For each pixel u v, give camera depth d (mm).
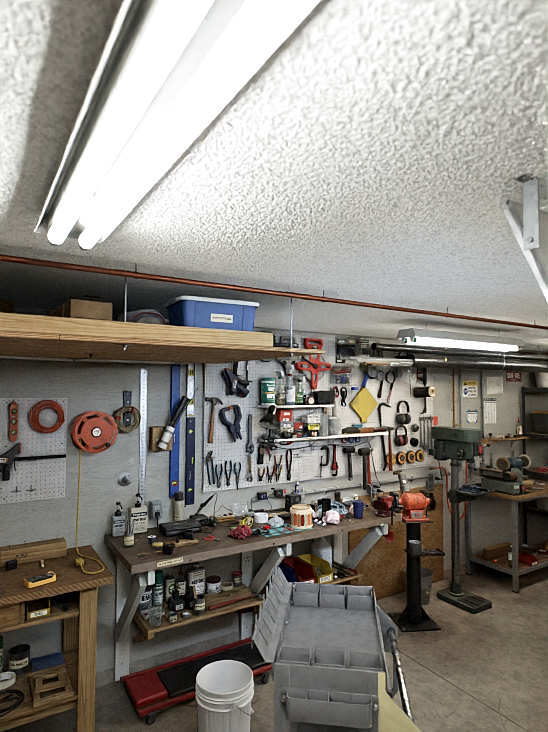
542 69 711
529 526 5618
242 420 3639
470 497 4239
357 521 3453
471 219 1346
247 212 1298
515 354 4768
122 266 1885
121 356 2730
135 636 3054
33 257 1767
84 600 2535
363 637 1799
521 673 3230
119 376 3190
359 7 596
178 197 1198
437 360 4110
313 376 3953
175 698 2803
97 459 3101
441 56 685
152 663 3243
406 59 692
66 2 592
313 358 3964
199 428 3479
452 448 4372
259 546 2993
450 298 2505
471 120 847
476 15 611
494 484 4721
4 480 2770
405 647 3546
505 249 1627
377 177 1081
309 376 3932
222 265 1867
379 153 971
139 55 576
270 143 935
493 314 3041
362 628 1866
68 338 1782
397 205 1248
